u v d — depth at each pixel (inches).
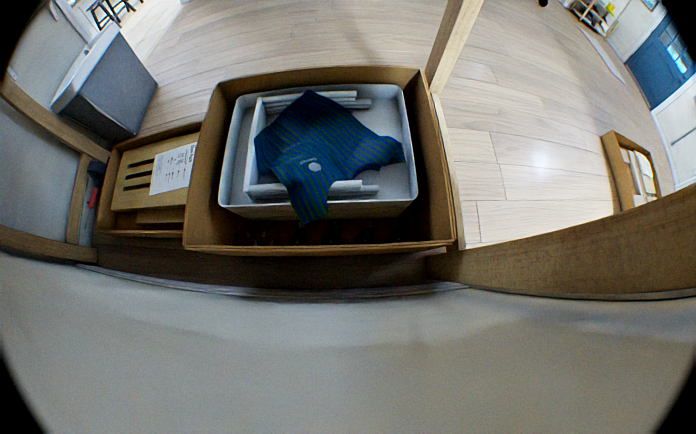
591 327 4.00
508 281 9.87
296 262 23.77
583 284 5.04
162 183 22.60
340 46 30.73
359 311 13.72
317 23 32.45
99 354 2.86
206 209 17.97
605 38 45.60
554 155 27.00
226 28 33.37
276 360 5.90
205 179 17.77
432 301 15.21
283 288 23.17
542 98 29.66
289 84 19.91
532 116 28.49
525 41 34.01
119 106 21.84
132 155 23.73
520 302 10.17
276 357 6.14
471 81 29.49
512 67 31.05
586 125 29.08
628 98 35.43
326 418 3.15
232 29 33.10
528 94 29.61
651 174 24.47
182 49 32.68
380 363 5.76
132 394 2.19
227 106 20.71
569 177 26.24
